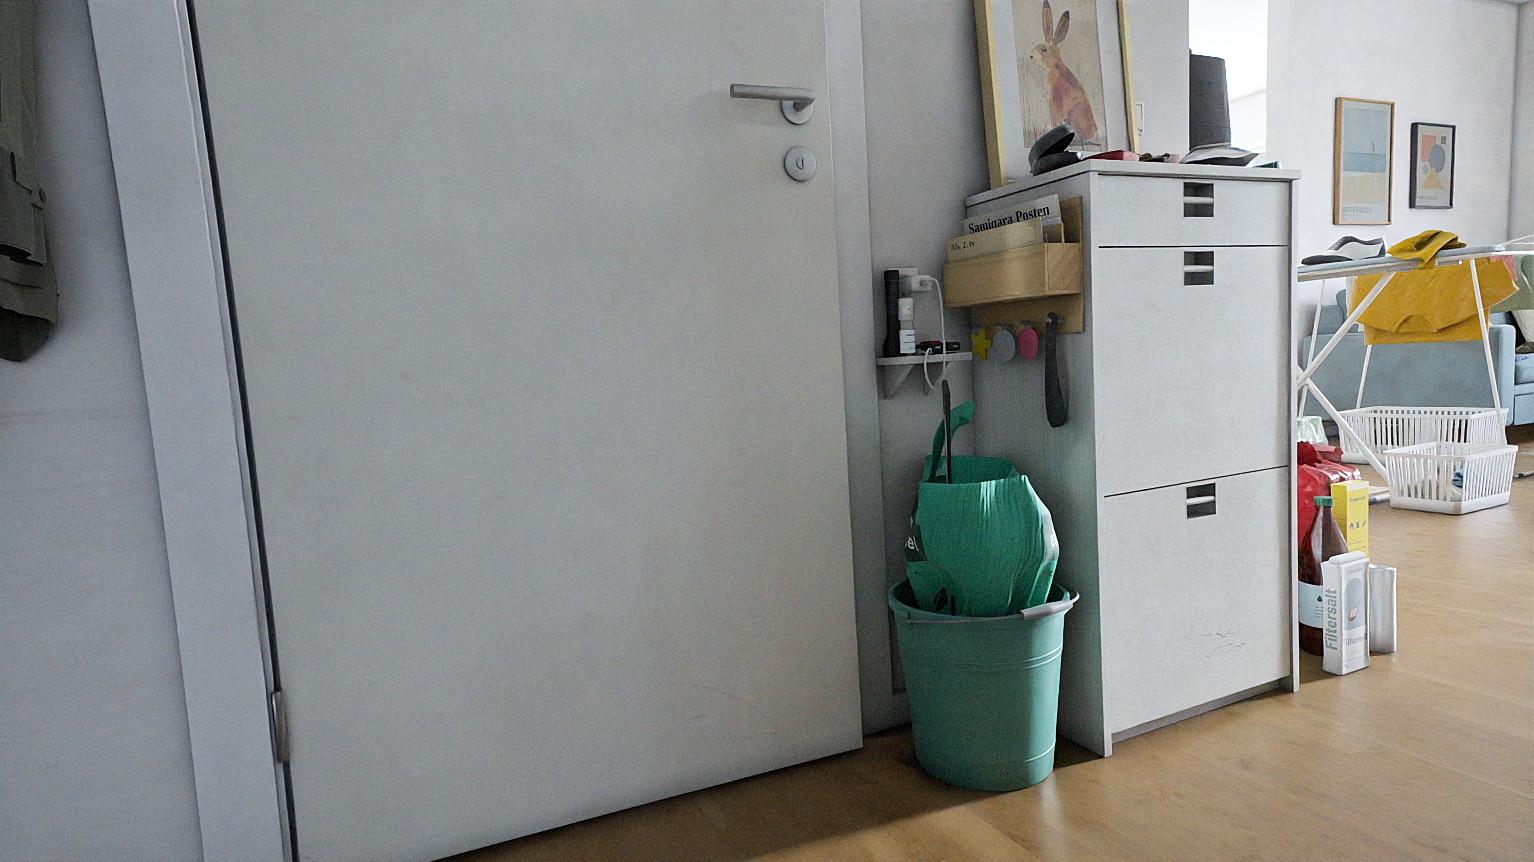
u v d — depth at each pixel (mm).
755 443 1286
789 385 1300
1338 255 3181
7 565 947
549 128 1143
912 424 1473
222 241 1036
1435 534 2590
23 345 923
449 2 1089
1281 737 1370
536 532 1172
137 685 1004
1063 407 1296
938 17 1446
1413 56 5073
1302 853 1071
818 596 1344
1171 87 1701
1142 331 1321
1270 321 1454
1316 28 4676
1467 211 5427
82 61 951
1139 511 1342
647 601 1238
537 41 1131
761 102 1253
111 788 1000
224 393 1013
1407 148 5111
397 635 1114
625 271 1194
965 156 1489
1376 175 4966
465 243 1113
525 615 1174
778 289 1283
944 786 1272
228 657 1031
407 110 1078
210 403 1007
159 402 986
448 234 1105
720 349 1255
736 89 1170
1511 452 2915
